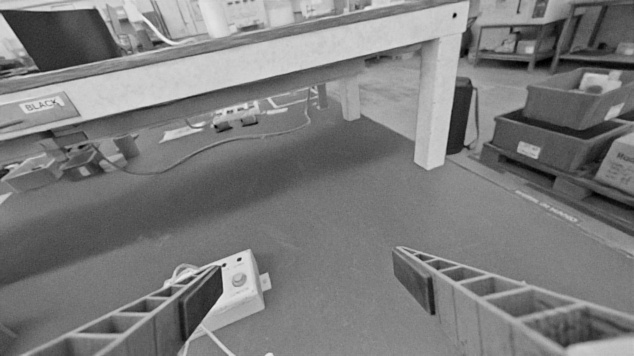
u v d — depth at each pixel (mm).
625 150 1165
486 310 53
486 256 383
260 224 531
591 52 2980
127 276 468
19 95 294
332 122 965
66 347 56
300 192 606
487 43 4456
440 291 72
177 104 536
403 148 706
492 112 2528
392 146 726
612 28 3010
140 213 642
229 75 359
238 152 868
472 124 2377
